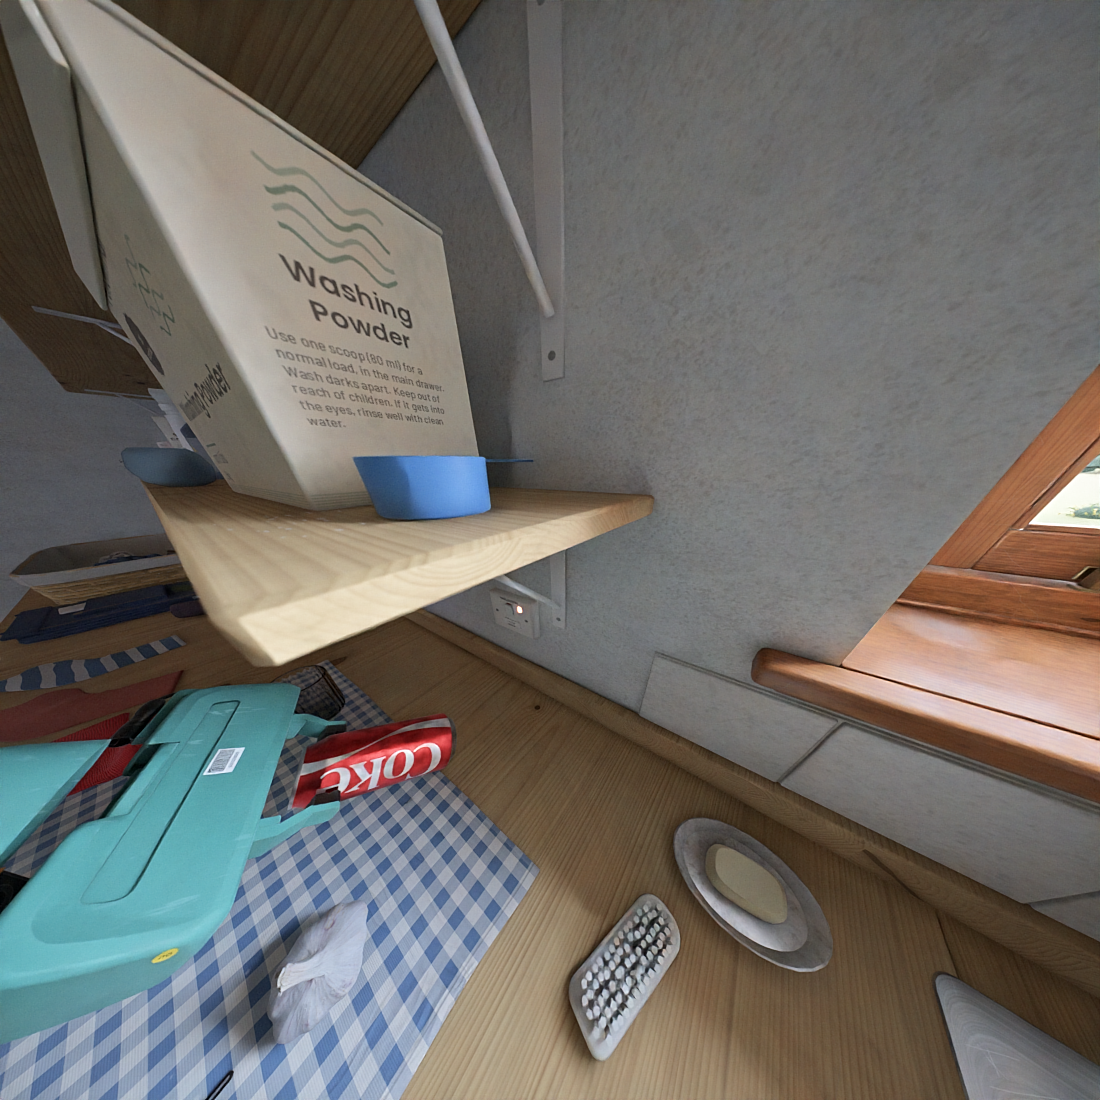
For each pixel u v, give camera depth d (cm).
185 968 21.1
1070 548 23.0
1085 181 9.3
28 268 34.1
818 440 15.7
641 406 19.8
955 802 19.8
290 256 12.0
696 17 11.8
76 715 42.4
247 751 20.3
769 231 13.3
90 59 8.0
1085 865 17.4
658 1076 17.2
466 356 26.0
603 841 28.0
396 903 24.1
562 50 14.1
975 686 18.3
